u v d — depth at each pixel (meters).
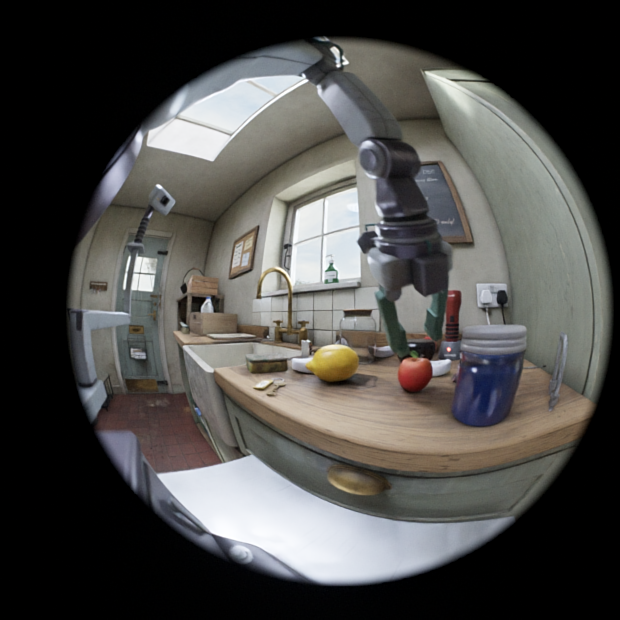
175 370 1.493
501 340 0.122
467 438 0.111
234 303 1.359
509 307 0.449
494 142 0.131
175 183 0.814
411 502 0.125
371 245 0.231
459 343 0.460
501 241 0.454
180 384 1.517
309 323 0.910
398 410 0.217
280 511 0.117
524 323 0.321
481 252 0.515
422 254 0.147
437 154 0.555
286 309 0.999
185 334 0.891
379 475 0.154
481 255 0.516
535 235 0.178
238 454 0.377
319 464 0.204
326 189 1.128
